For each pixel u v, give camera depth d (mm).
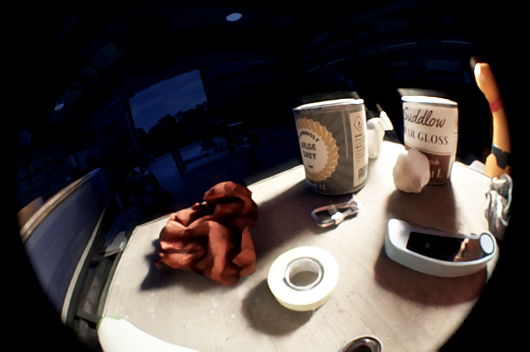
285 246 156
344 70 5475
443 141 108
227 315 92
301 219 189
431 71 1960
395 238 95
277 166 2432
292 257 120
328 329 64
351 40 4199
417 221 111
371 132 259
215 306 101
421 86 1614
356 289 86
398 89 2189
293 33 6040
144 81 5667
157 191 1845
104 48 2406
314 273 116
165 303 101
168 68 5939
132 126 6298
